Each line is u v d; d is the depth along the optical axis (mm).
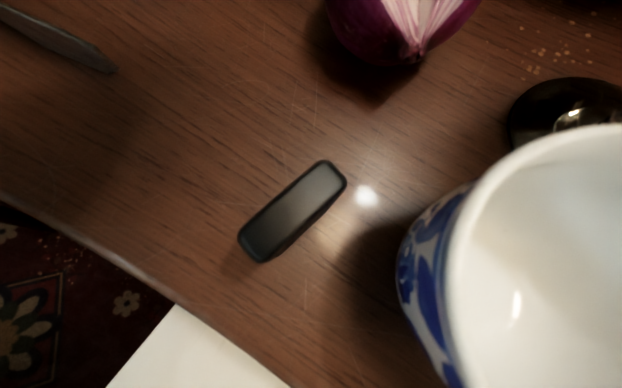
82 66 145
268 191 136
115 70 139
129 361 263
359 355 122
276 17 161
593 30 171
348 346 122
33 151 134
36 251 951
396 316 126
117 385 259
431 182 143
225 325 121
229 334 121
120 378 260
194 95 146
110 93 143
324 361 120
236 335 121
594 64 166
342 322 124
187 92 146
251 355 120
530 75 162
